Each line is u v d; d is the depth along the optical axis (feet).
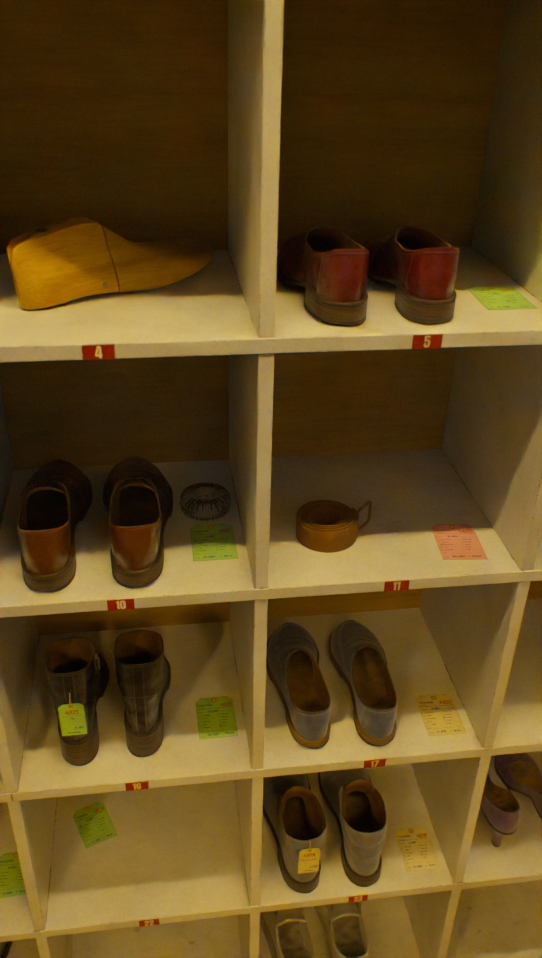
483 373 4.090
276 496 4.278
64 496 4.145
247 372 3.462
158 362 4.254
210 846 5.133
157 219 3.892
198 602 3.621
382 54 3.662
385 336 3.101
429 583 3.742
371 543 3.941
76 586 3.620
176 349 3.017
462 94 3.792
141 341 2.995
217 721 4.484
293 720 4.362
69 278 3.238
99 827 5.226
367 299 3.170
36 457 4.435
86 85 3.568
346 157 3.864
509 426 3.822
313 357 4.355
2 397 4.237
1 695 3.817
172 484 4.357
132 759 4.259
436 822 5.217
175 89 3.623
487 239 3.958
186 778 4.179
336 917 5.609
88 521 4.048
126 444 4.467
